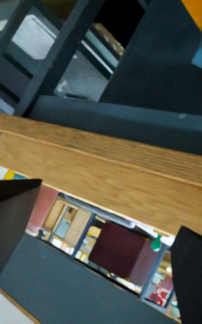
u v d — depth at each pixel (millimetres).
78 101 803
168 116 636
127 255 3902
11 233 103
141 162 572
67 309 550
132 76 990
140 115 676
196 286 113
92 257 4165
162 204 523
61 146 704
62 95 1794
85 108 778
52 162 706
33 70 1665
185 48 920
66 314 547
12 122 844
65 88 1665
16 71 1745
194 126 594
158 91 909
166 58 944
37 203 924
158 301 9576
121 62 1044
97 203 595
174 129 616
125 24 1574
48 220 4961
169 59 936
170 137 613
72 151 686
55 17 1134
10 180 109
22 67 1680
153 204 532
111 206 575
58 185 668
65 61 940
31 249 651
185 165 523
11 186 100
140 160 575
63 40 931
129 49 1048
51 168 700
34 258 637
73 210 6748
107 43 1793
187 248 124
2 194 87
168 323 453
